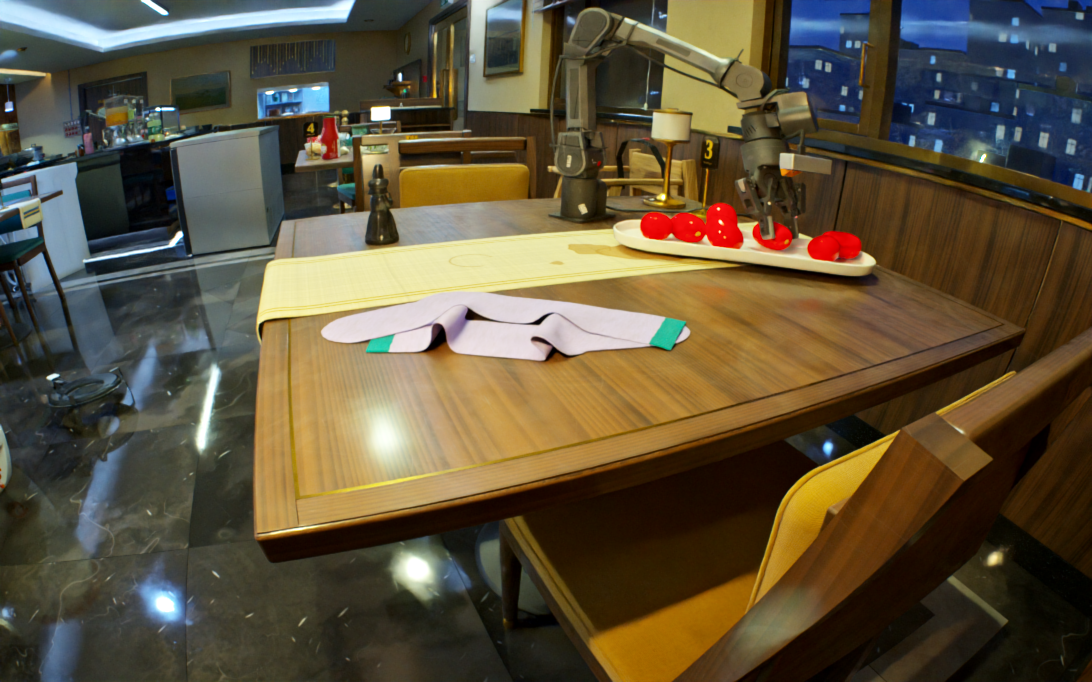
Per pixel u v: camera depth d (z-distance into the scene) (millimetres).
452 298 600
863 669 804
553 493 339
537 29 2923
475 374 451
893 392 477
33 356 1766
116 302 2381
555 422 391
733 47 1622
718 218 758
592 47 811
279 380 424
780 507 289
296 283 637
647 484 703
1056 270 878
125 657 699
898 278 781
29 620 689
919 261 1221
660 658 454
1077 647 721
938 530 348
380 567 1057
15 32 2620
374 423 378
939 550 376
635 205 1158
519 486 327
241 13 5179
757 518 639
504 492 323
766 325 571
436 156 1872
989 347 558
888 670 792
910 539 183
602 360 483
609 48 810
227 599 904
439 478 327
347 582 1005
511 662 859
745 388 445
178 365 1801
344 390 416
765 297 654
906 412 1333
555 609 588
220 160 2933
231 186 3049
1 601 701
